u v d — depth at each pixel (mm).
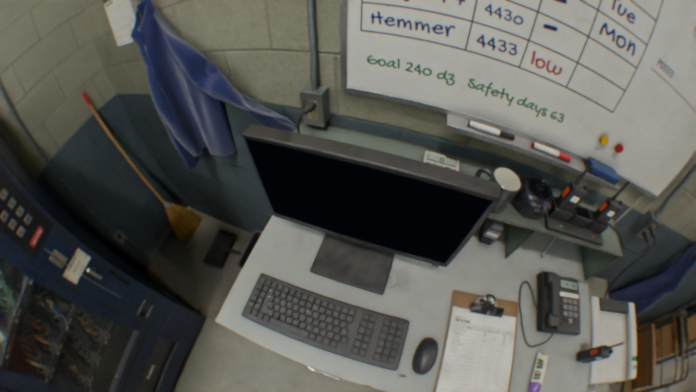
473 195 389
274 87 749
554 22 333
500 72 478
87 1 511
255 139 460
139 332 845
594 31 294
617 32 260
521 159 648
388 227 544
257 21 573
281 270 704
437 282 687
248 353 1327
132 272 1008
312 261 725
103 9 561
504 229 795
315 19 538
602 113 413
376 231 573
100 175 1081
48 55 477
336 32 554
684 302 688
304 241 765
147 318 903
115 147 1155
